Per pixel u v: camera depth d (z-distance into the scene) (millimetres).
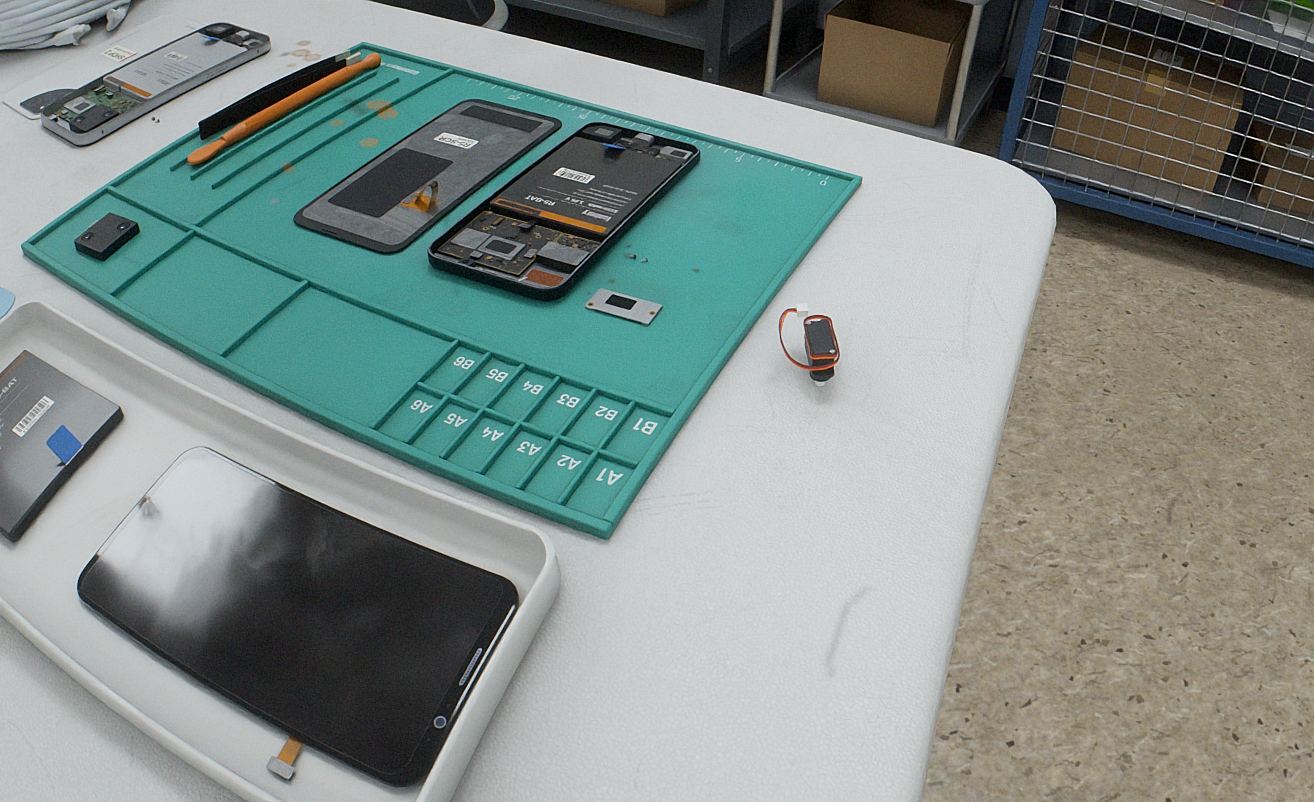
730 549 243
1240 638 1209
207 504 153
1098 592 1196
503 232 304
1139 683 1090
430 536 193
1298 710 1131
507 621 185
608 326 293
